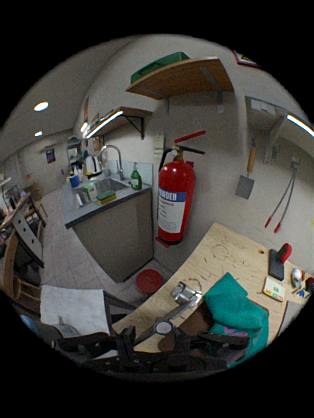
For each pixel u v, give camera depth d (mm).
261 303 109
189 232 610
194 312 154
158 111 396
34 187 2364
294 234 161
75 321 133
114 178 829
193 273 249
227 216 402
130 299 750
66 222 354
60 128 2075
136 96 413
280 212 212
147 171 641
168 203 393
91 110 911
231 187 346
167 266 999
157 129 459
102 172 1078
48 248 1046
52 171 2877
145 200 677
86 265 998
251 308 107
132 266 880
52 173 2911
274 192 217
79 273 885
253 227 321
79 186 729
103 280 883
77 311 172
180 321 141
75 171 750
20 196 711
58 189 3351
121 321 136
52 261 891
